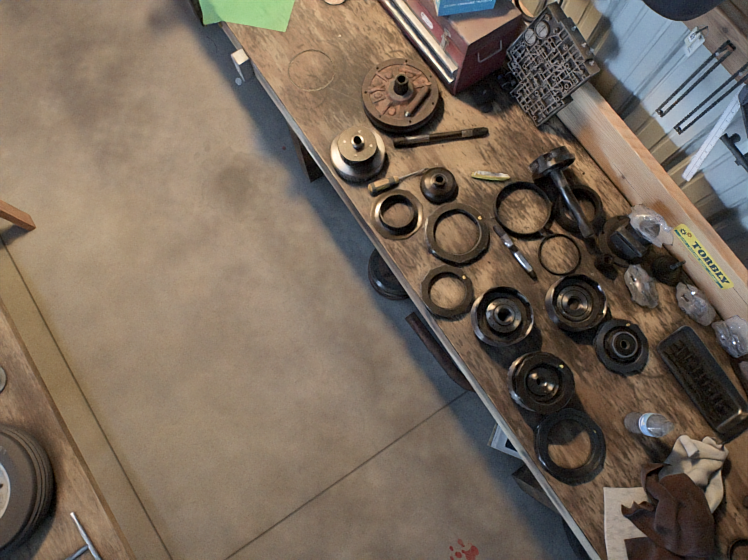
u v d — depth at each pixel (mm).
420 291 1652
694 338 1601
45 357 2515
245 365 2509
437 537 2342
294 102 1798
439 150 1759
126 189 2707
